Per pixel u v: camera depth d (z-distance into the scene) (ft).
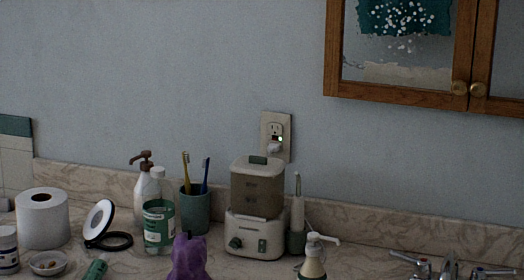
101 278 6.531
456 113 6.665
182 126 7.338
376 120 6.857
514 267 6.859
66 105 7.580
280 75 6.956
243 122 7.173
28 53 7.518
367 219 7.070
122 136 7.526
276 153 7.162
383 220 7.034
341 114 6.920
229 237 6.922
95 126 7.567
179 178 7.474
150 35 7.153
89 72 7.415
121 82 7.362
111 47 7.284
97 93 7.459
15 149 7.837
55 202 6.981
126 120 7.465
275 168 6.761
